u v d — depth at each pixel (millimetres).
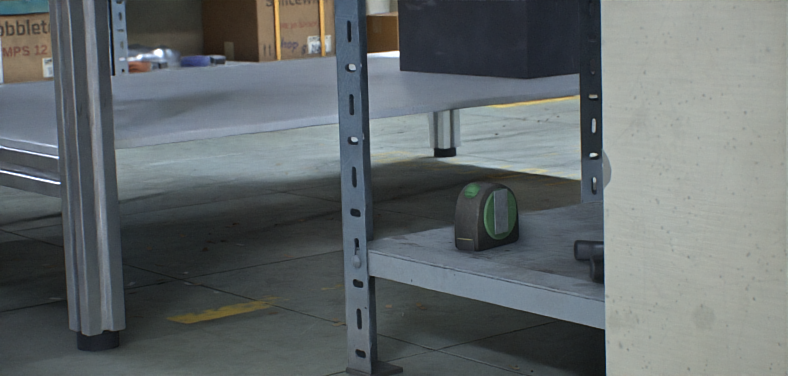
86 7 1811
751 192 1144
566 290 1443
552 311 1460
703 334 1196
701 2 1160
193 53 4960
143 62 4426
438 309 2005
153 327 1960
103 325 1863
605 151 1254
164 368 1765
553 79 2511
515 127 3939
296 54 4739
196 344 1868
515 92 2316
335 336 1883
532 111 4295
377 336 1876
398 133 3897
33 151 1899
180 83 2681
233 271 2286
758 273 1148
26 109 2313
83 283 1835
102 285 1857
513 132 3837
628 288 1251
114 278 1854
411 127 4016
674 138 1196
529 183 3021
